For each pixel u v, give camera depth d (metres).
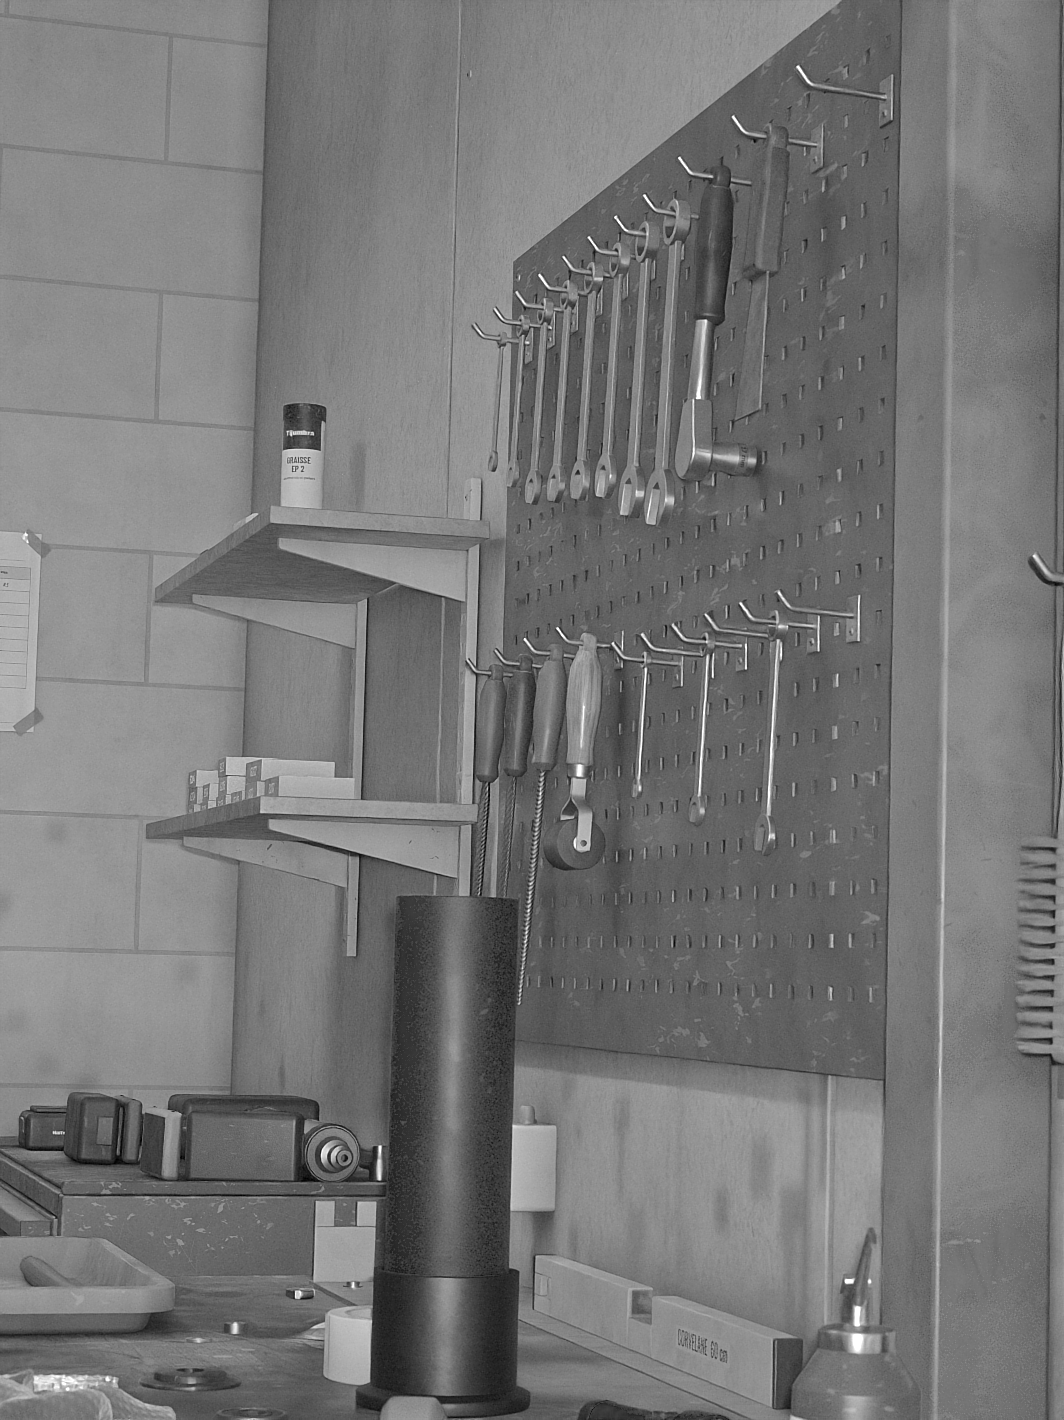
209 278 4.438
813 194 2.217
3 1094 4.255
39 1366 2.192
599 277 2.629
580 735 2.582
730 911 2.309
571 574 2.763
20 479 4.331
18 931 4.279
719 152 2.425
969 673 1.808
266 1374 2.192
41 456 4.343
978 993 1.793
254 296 4.456
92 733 4.333
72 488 4.353
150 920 4.336
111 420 4.378
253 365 4.447
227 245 4.450
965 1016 1.789
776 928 2.213
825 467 2.166
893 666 1.873
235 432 4.431
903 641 1.860
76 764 4.322
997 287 1.834
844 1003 2.080
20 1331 2.382
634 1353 2.370
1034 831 1.812
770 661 2.248
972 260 1.830
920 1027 1.806
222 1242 2.928
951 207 1.830
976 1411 1.771
